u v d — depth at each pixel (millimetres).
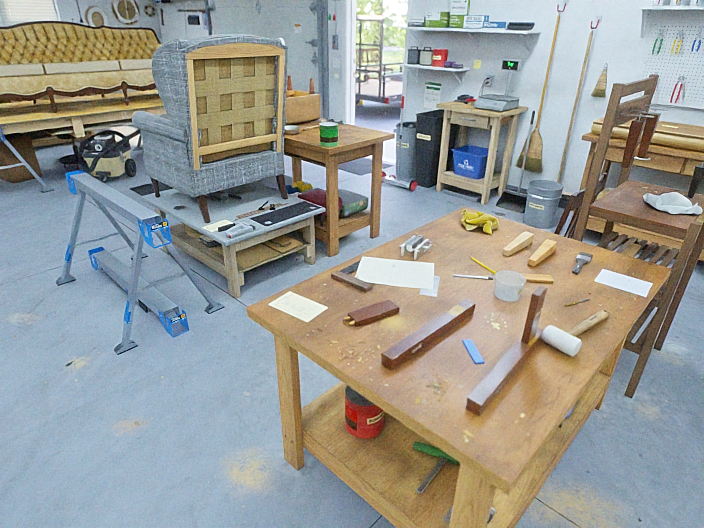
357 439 1780
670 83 3670
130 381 2344
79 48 5197
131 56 5555
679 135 3236
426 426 1135
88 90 4882
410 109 5473
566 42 4103
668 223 1943
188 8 7891
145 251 3630
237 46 2684
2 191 4785
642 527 1710
